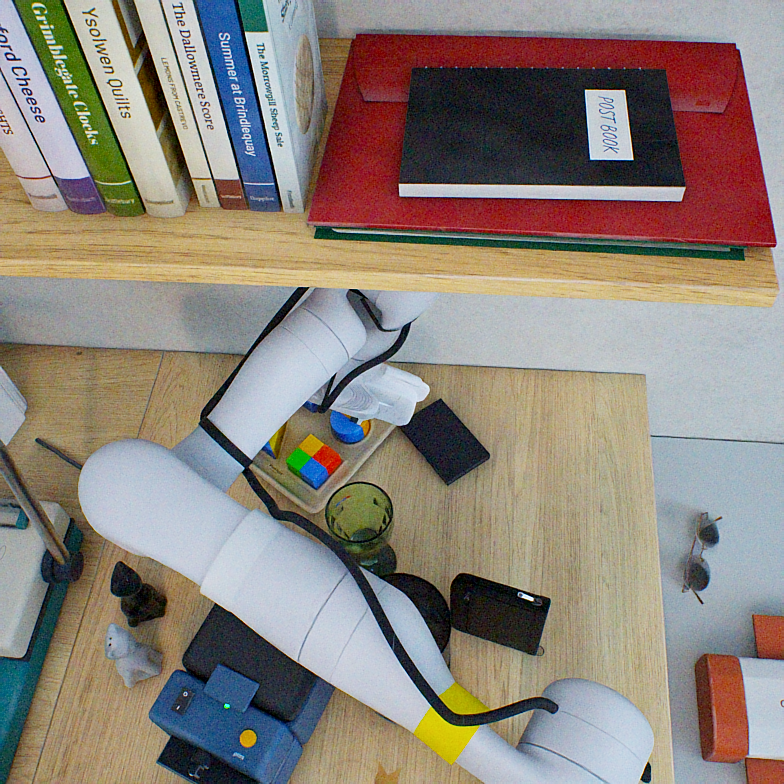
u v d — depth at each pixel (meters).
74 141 0.622
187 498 0.694
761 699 1.029
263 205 0.665
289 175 0.636
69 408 1.213
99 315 1.210
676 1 0.737
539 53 0.738
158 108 0.609
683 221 0.621
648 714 0.939
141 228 0.669
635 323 1.107
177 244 0.657
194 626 1.024
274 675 0.859
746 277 0.608
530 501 1.093
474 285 0.629
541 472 1.115
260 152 0.621
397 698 0.640
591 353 1.169
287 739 0.853
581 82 0.691
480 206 0.640
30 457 1.171
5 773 0.923
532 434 1.148
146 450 0.713
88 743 0.954
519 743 0.665
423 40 0.759
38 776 0.936
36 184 0.661
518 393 1.186
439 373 1.212
